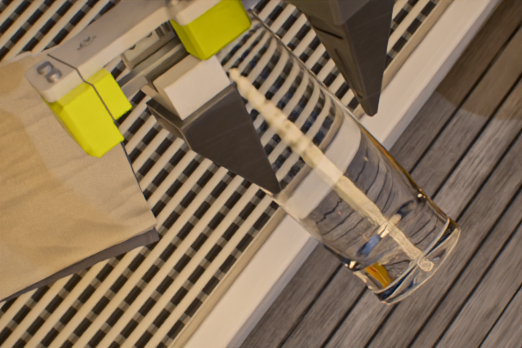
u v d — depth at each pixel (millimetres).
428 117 1371
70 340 562
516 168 1358
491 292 1307
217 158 331
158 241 581
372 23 343
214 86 318
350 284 1300
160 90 315
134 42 305
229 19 306
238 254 581
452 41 620
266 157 347
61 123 312
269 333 1276
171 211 586
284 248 577
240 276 571
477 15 628
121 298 570
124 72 609
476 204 1340
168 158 595
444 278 1309
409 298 1299
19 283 549
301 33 623
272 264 574
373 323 1287
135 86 323
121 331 565
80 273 573
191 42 303
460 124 1371
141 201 576
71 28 615
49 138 581
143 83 324
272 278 572
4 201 568
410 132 1364
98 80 296
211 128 320
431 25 636
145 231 574
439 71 651
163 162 594
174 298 572
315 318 1284
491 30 1414
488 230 1331
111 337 563
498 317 1314
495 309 1301
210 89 318
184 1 301
